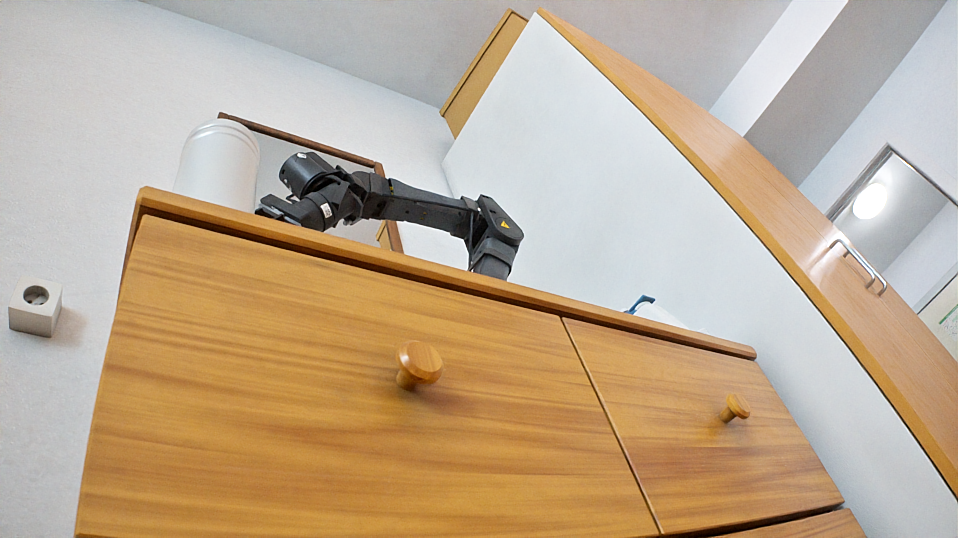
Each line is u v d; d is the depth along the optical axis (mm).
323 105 1707
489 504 330
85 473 217
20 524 508
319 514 269
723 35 2264
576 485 379
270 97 1571
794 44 2172
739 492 474
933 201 3623
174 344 295
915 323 1159
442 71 2102
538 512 344
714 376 623
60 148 968
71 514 554
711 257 867
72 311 750
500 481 348
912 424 550
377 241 1295
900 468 547
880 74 2276
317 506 272
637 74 1457
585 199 1166
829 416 644
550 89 1364
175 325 305
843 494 599
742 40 2301
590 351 522
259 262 382
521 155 1410
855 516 577
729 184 900
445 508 312
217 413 280
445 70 2102
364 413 334
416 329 418
